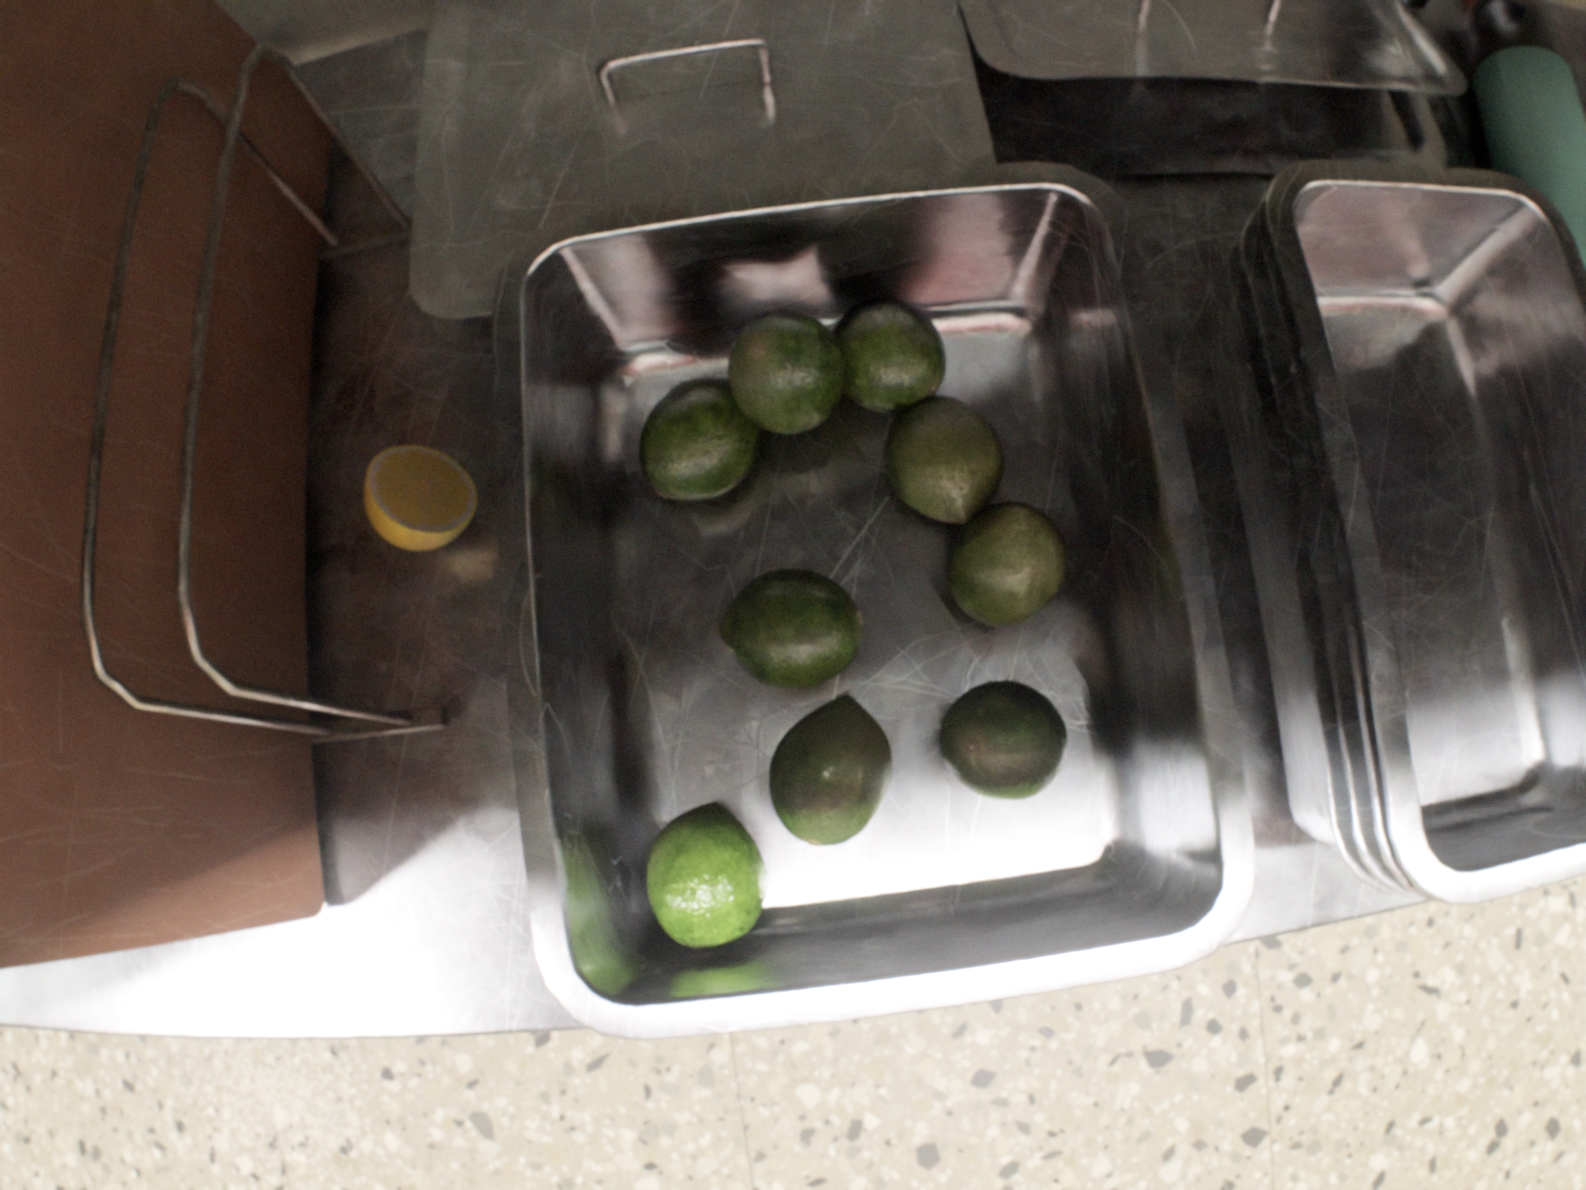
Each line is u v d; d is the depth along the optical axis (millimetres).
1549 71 483
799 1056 693
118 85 336
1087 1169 683
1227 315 489
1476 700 452
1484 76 518
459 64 508
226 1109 678
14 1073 673
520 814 344
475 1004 479
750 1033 695
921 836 442
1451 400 473
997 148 536
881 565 458
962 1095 690
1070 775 446
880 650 452
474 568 509
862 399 432
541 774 345
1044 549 399
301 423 502
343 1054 687
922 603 455
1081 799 445
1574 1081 689
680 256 395
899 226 395
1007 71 485
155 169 371
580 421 430
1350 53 514
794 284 429
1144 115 549
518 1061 690
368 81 552
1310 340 370
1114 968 338
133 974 476
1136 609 403
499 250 492
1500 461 456
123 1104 674
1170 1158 684
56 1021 470
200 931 376
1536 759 445
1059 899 427
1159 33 516
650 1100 688
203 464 416
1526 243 400
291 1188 670
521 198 496
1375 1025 697
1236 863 343
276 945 481
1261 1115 688
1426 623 457
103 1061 679
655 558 457
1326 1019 698
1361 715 364
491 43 512
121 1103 674
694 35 512
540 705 349
